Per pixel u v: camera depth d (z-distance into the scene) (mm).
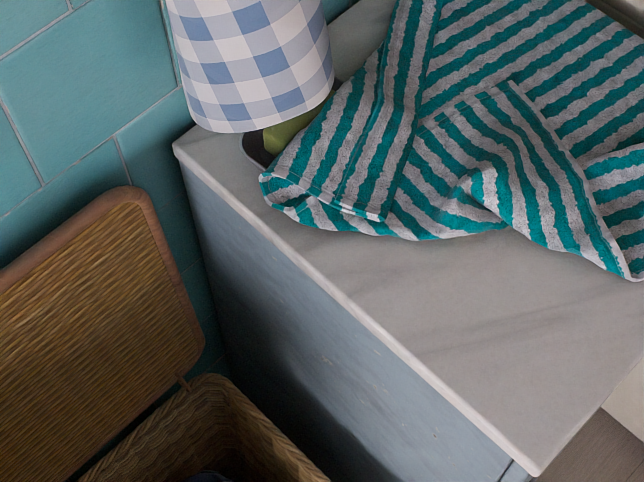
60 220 809
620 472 1536
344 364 898
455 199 765
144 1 703
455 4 916
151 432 1066
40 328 808
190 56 637
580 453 1552
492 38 893
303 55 633
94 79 719
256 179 817
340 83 843
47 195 771
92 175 801
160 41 750
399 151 811
